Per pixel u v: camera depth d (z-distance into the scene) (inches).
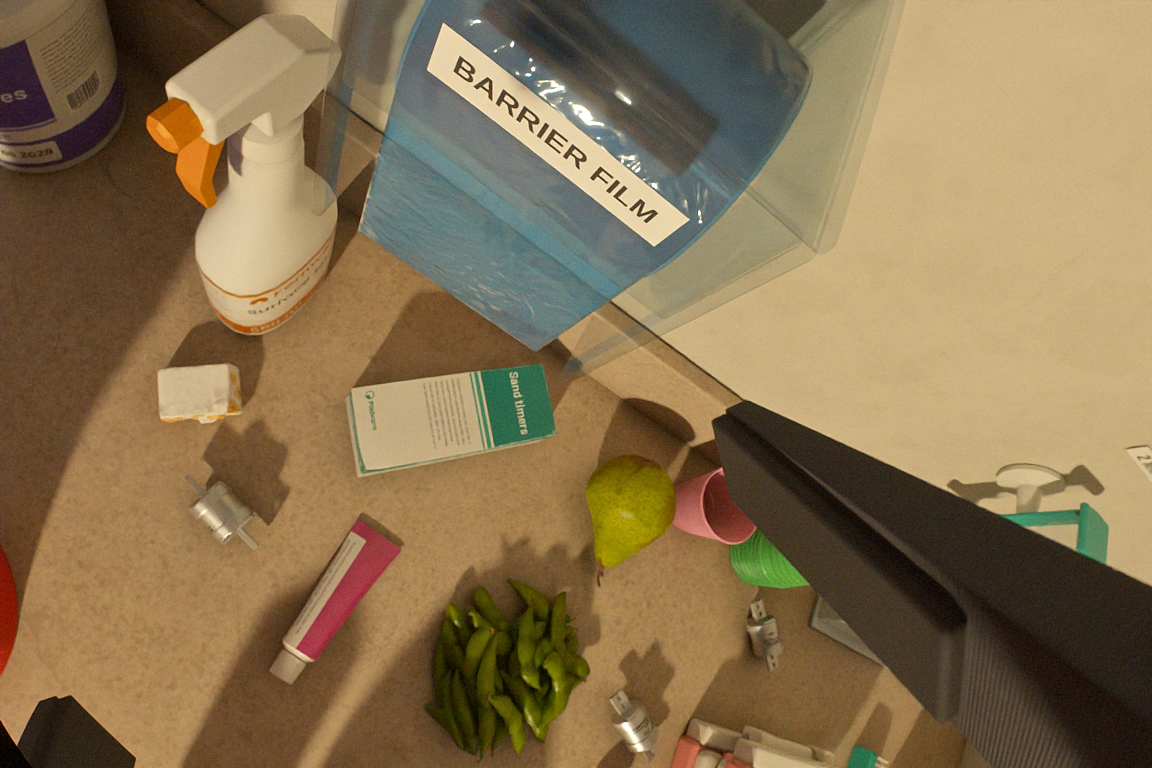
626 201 5.80
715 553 22.61
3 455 13.39
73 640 13.18
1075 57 7.81
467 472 19.08
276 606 15.70
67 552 13.64
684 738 19.82
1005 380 13.94
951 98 9.24
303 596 16.08
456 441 17.41
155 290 16.14
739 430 2.39
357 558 16.59
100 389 14.92
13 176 14.82
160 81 17.43
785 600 23.58
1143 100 7.75
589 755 18.54
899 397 16.36
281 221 12.79
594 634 19.67
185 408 15.18
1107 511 16.25
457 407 17.67
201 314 16.60
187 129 8.06
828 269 13.62
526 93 5.20
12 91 11.81
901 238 12.01
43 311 14.62
